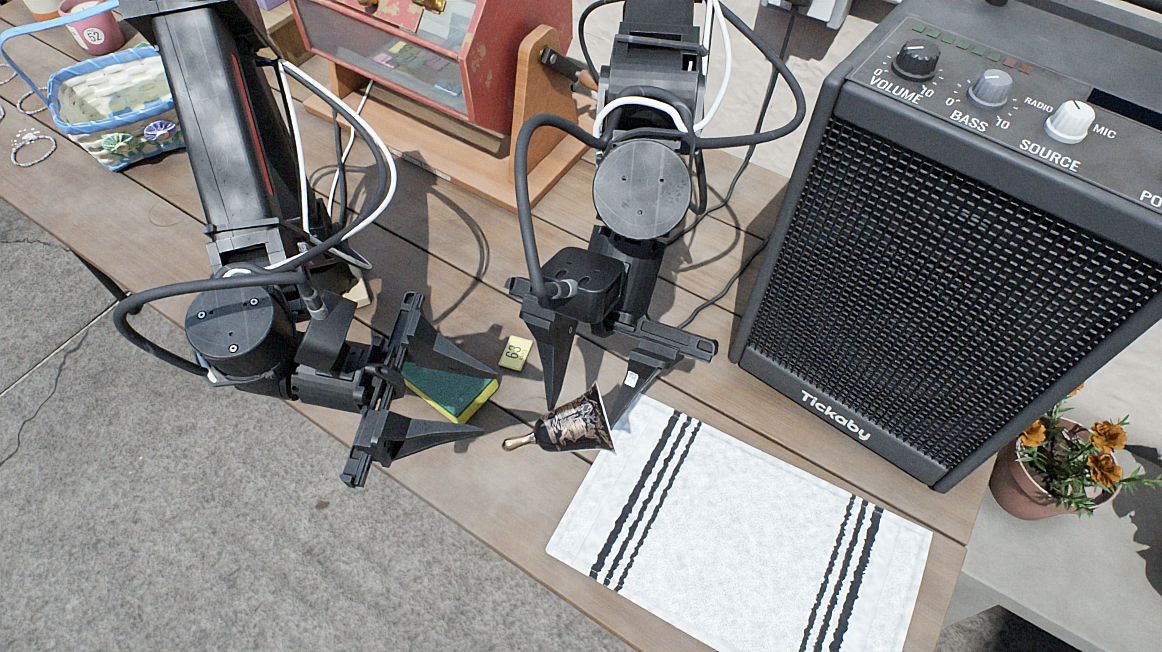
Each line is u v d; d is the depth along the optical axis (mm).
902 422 725
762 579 690
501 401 817
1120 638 917
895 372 654
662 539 715
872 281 601
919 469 723
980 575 969
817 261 626
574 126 425
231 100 542
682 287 914
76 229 990
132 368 1718
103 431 1617
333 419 806
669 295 905
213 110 540
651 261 489
